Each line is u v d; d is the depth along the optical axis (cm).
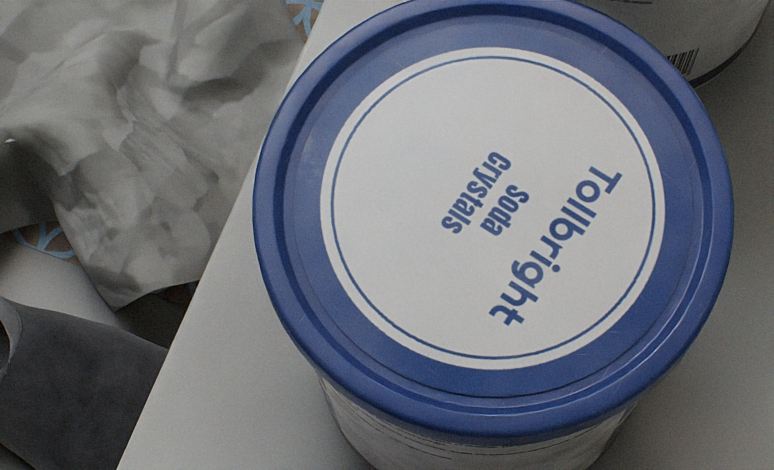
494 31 45.4
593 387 42.4
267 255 43.4
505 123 44.6
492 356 42.7
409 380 42.6
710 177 44.0
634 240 43.6
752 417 55.2
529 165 44.3
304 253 43.6
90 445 102.4
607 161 44.3
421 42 45.4
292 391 55.6
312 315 43.1
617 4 51.3
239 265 56.9
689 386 55.5
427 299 43.2
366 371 42.6
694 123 44.4
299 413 55.4
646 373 42.4
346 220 43.9
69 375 102.7
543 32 45.4
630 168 44.2
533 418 42.1
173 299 111.3
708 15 52.5
